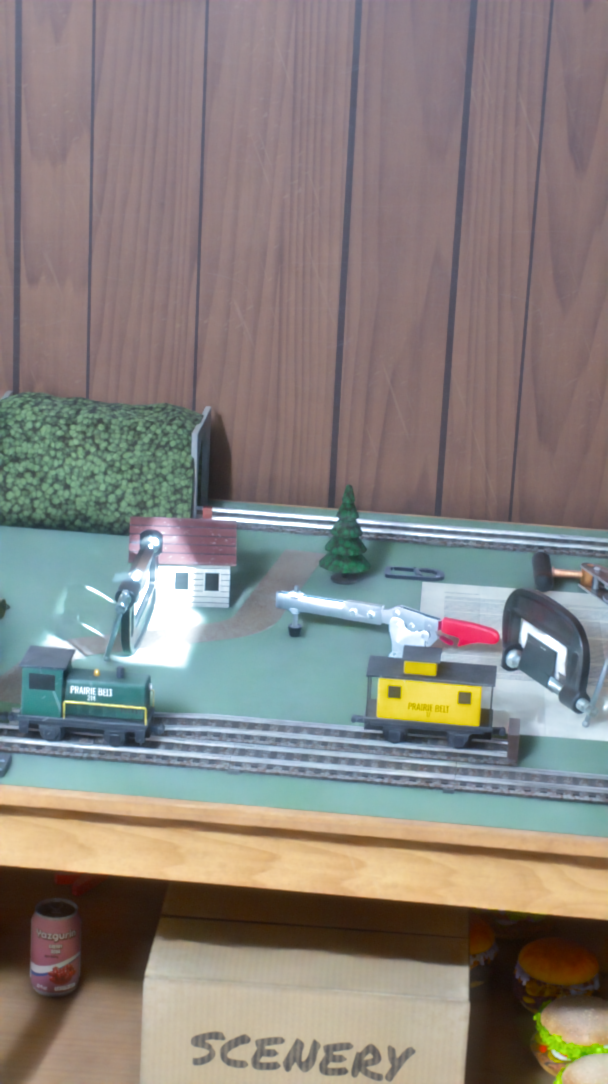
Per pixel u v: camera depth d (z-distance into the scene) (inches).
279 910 120.66
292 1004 114.06
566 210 133.49
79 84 133.84
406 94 132.36
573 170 132.79
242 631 120.18
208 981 113.96
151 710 106.05
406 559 131.41
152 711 105.96
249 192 134.79
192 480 132.13
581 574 128.22
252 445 139.26
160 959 115.56
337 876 103.64
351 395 137.81
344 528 126.36
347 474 139.28
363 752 106.80
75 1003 128.76
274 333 137.12
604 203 133.19
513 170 133.08
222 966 115.21
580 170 132.76
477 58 131.43
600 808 103.19
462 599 126.02
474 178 133.41
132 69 133.32
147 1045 115.17
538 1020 125.16
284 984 113.94
